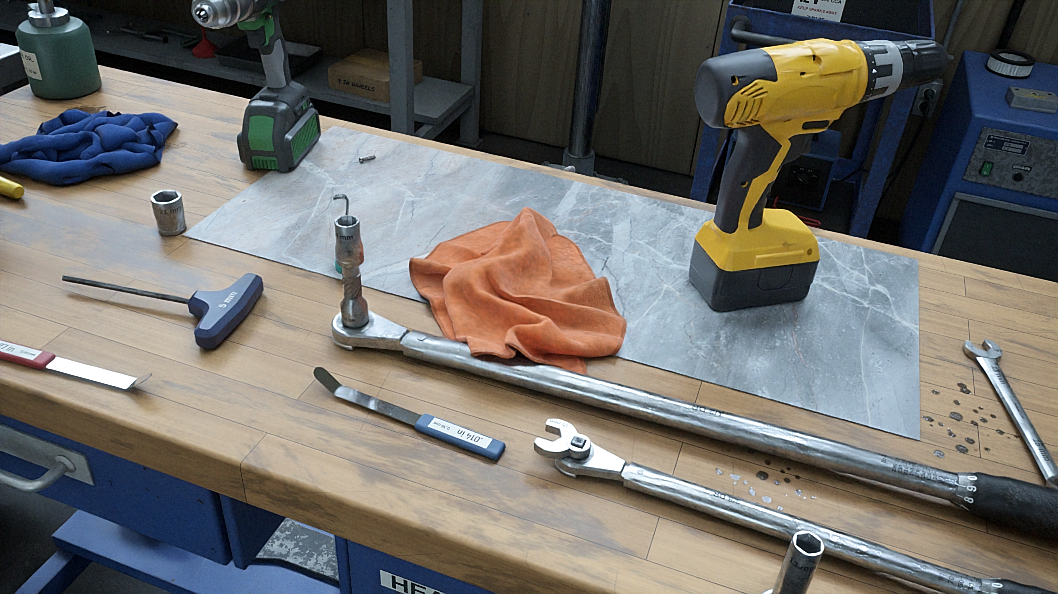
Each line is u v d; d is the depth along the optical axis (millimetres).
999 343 807
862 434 694
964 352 792
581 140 2597
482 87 2996
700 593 562
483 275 784
